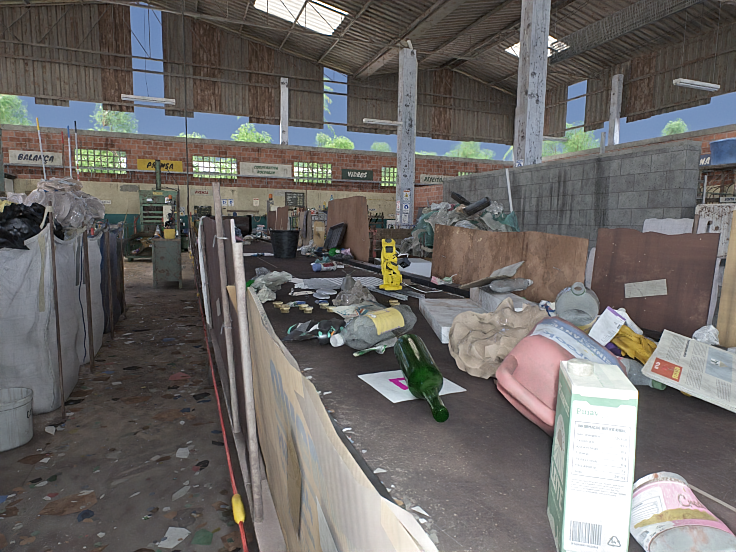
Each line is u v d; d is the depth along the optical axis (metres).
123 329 5.113
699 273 1.376
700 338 1.287
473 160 21.756
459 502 0.606
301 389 0.373
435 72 20.942
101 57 16.394
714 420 0.875
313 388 0.343
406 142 15.554
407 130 15.517
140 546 1.735
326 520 0.344
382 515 0.212
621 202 5.719
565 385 0.514
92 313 3.938
